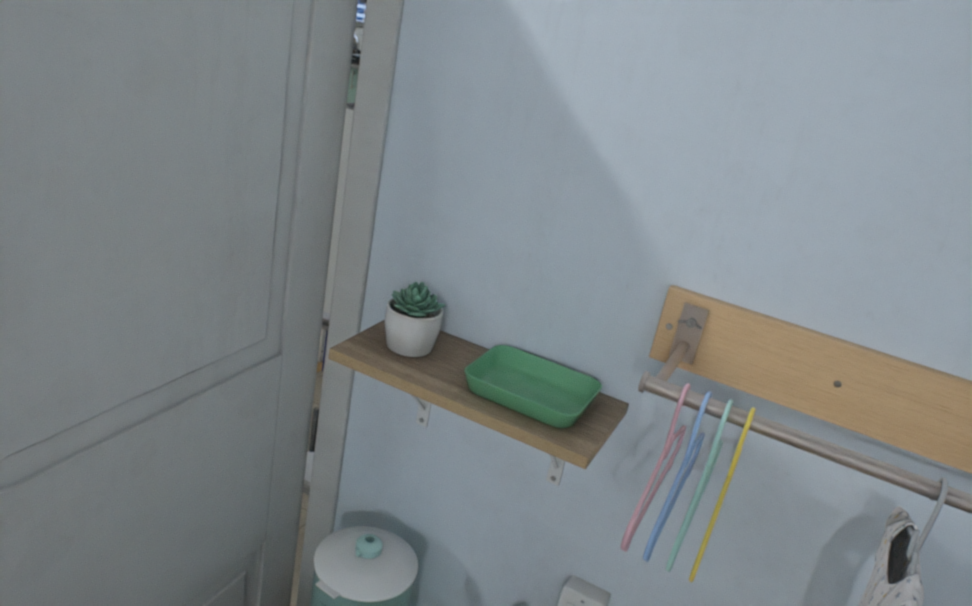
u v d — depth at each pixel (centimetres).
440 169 116.8
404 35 113.7
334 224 224.2
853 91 89.5
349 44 116.2
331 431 139.4
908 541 91.8
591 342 112.8
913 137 87.9
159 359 102.2
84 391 92.7
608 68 101.5
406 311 111.5
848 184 92.2
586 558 122.9
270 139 107.7
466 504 131.2
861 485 100.6
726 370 102.9
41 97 76.1
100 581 105.5
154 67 86.8
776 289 99.1
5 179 75.5
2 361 81.6
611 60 101.1
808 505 104.4
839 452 83.3
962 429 91.8
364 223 124.3
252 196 108.2
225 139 100.1
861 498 101.0
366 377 134.0
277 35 102.4
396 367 110.3
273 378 126.7
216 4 91.7
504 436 124.0
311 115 113.7
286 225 117.9
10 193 76.4
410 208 121.0
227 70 96.6
